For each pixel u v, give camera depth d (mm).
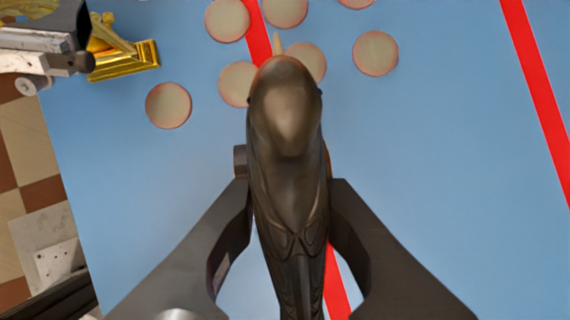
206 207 412
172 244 411
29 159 1213
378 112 417
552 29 421
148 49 404
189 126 416
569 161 415
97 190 413
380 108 417
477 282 411
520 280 411
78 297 572
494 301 410
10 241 1203
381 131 416
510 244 412
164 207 412
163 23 419
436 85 418
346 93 417
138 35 419
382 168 415
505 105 418
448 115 417
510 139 416
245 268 410
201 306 116
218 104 416
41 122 1217
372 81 418
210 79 417
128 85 417
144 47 398
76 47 205
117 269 410
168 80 417
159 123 410
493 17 421
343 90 418
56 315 513
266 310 409
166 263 131
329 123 416
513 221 413
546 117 417
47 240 734
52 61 196
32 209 1208
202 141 415
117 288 409
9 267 1200
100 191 413
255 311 409
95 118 415
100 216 412
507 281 411
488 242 412
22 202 1208
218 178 414
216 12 414
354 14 421
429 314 112
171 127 410
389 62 413
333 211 156
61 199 1209
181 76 417
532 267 411
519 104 418
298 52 413
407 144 416
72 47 203
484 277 411
